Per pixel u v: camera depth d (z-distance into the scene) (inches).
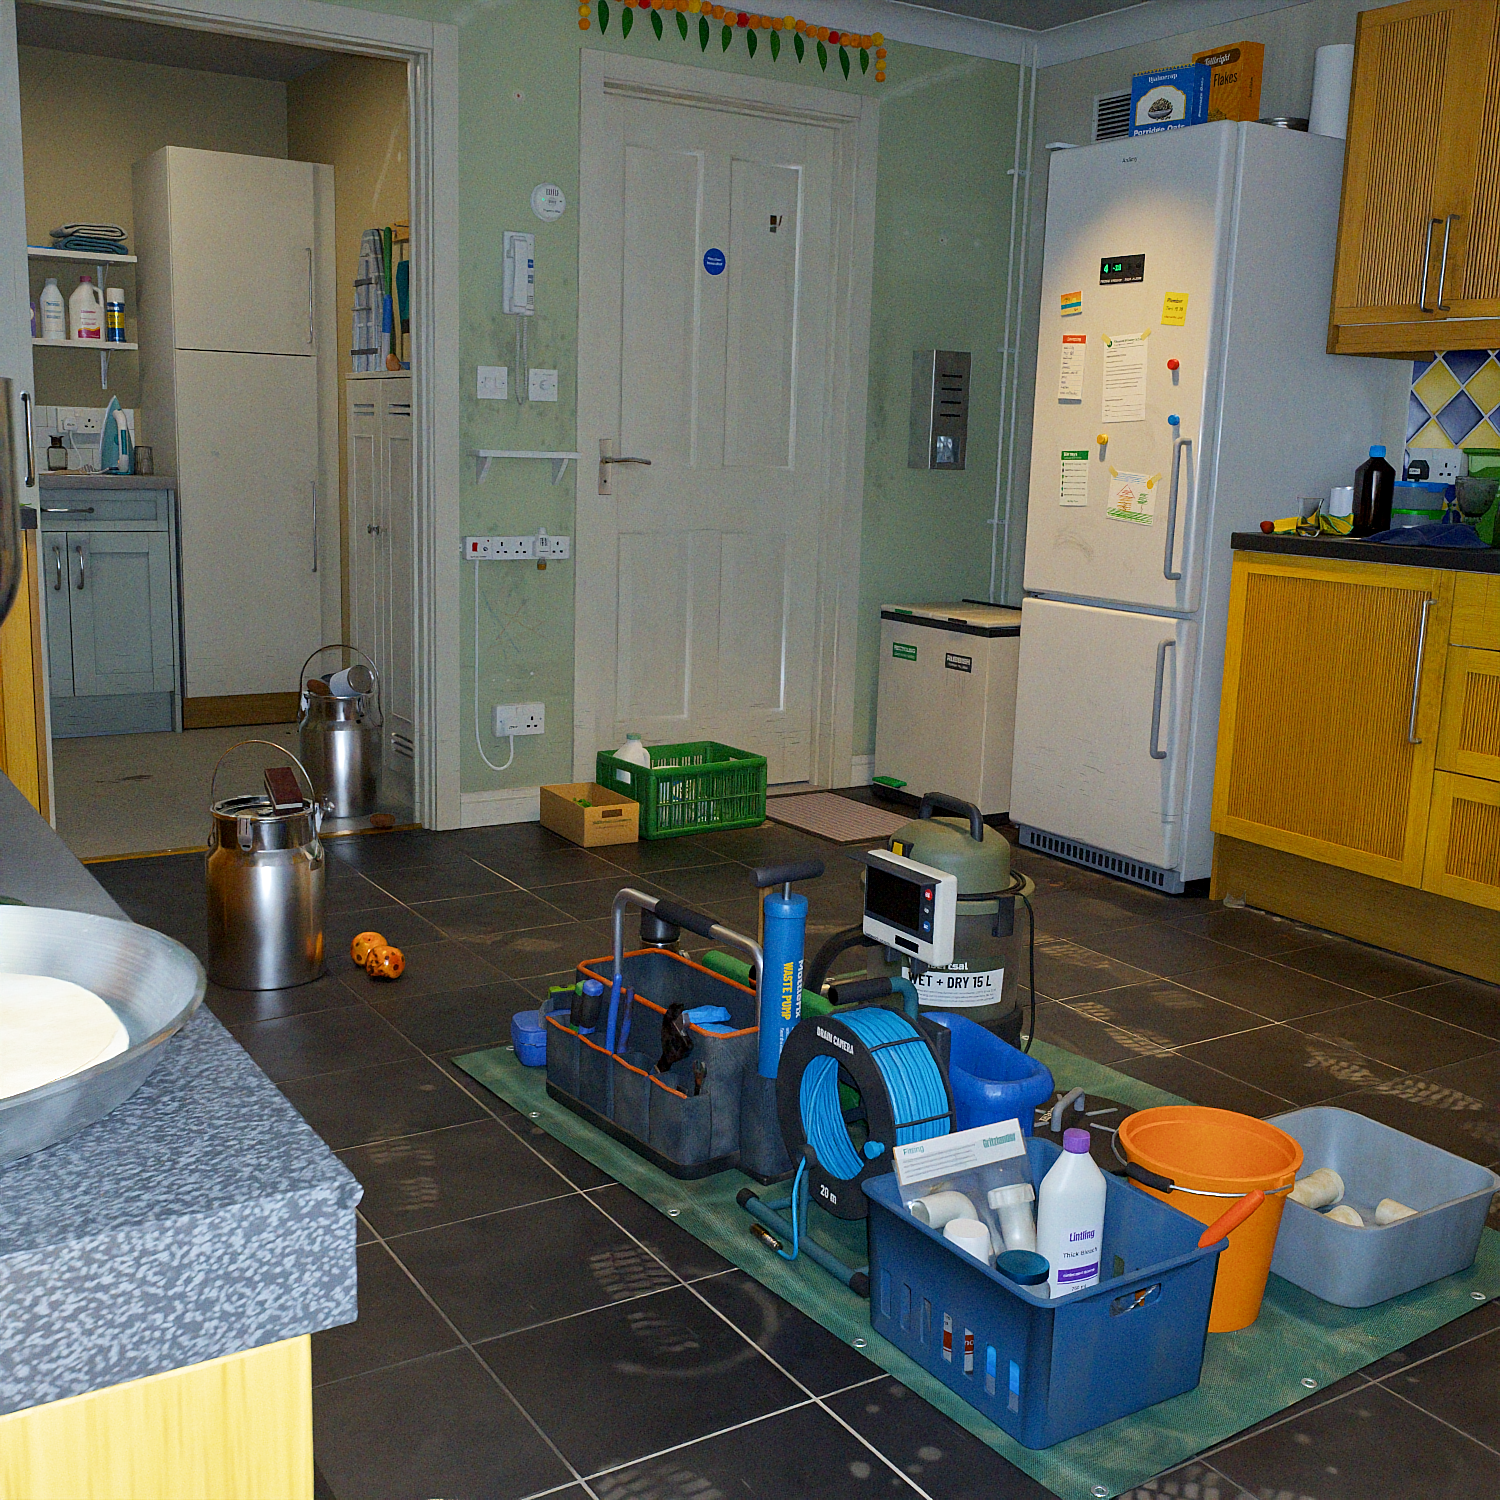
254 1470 16.19
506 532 177.76
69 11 205.70
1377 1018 128.82
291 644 237.16
